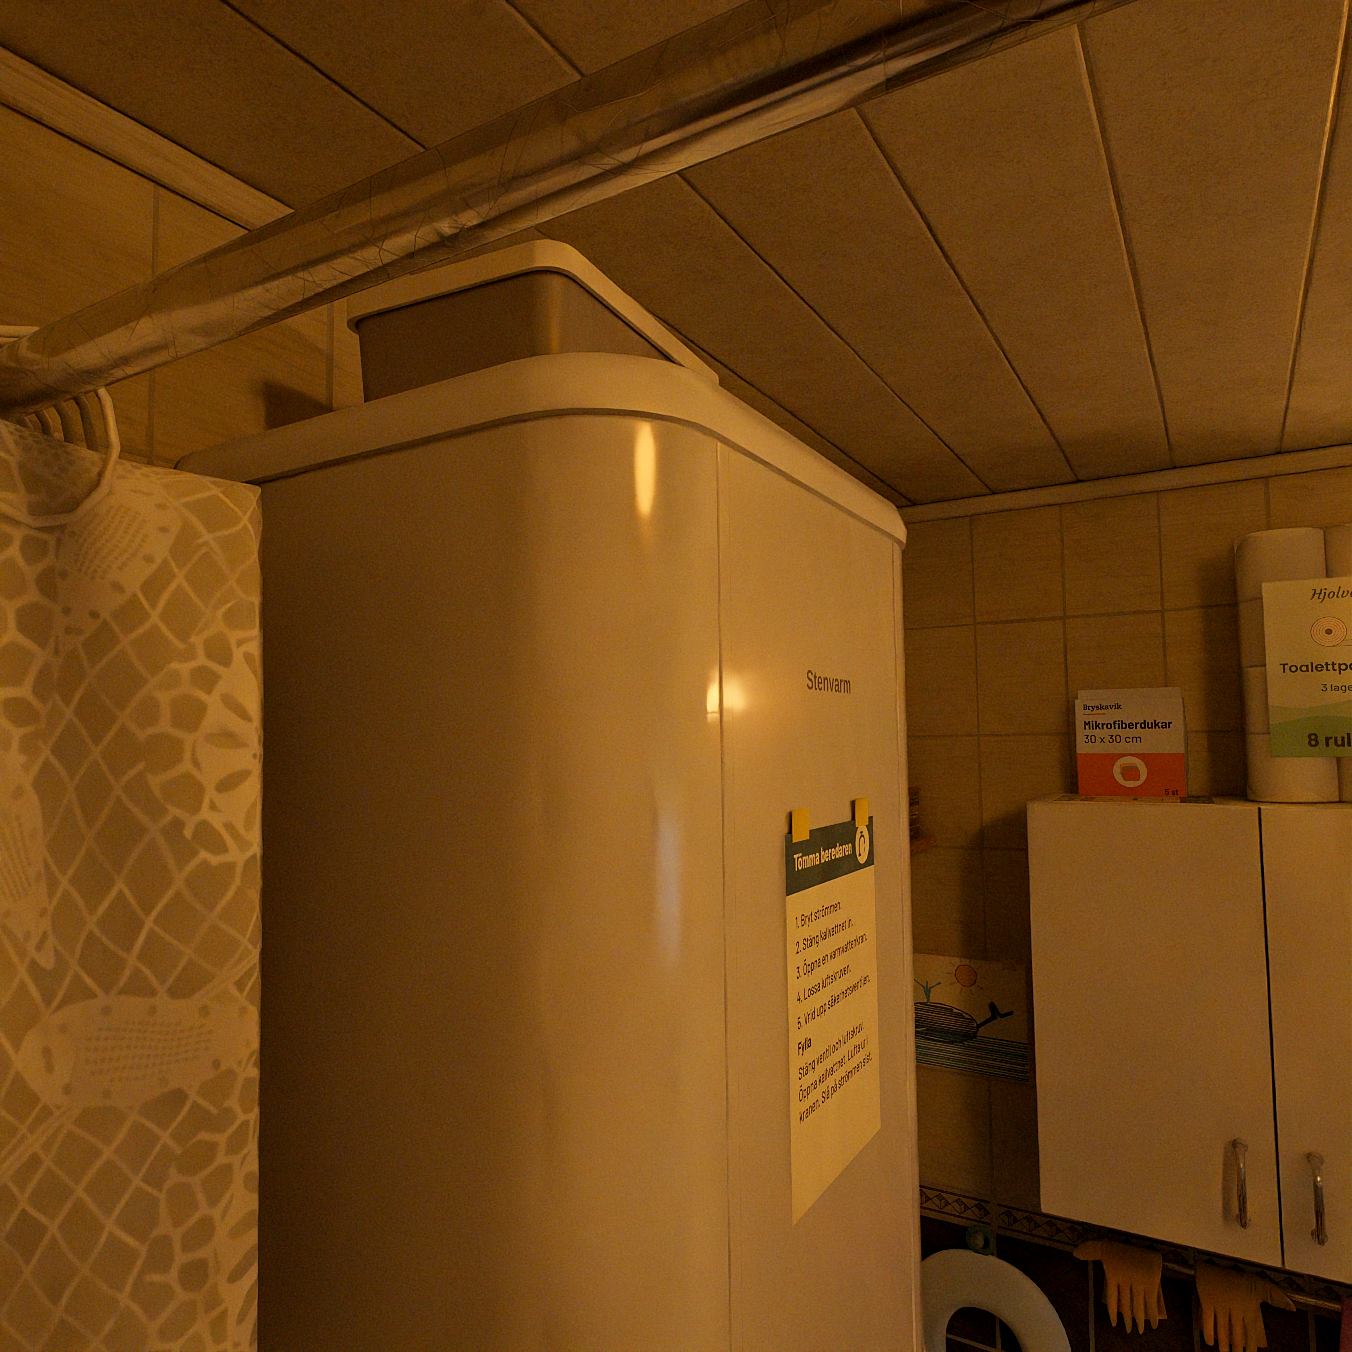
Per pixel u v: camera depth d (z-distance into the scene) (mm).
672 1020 429
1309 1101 1211
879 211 784
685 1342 423
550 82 626
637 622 434
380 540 488
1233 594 1498
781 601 535
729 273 885
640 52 204
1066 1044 1363
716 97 194
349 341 823
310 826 506
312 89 630
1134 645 1569
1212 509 1519
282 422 760
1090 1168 1339
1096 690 1549
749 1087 475
